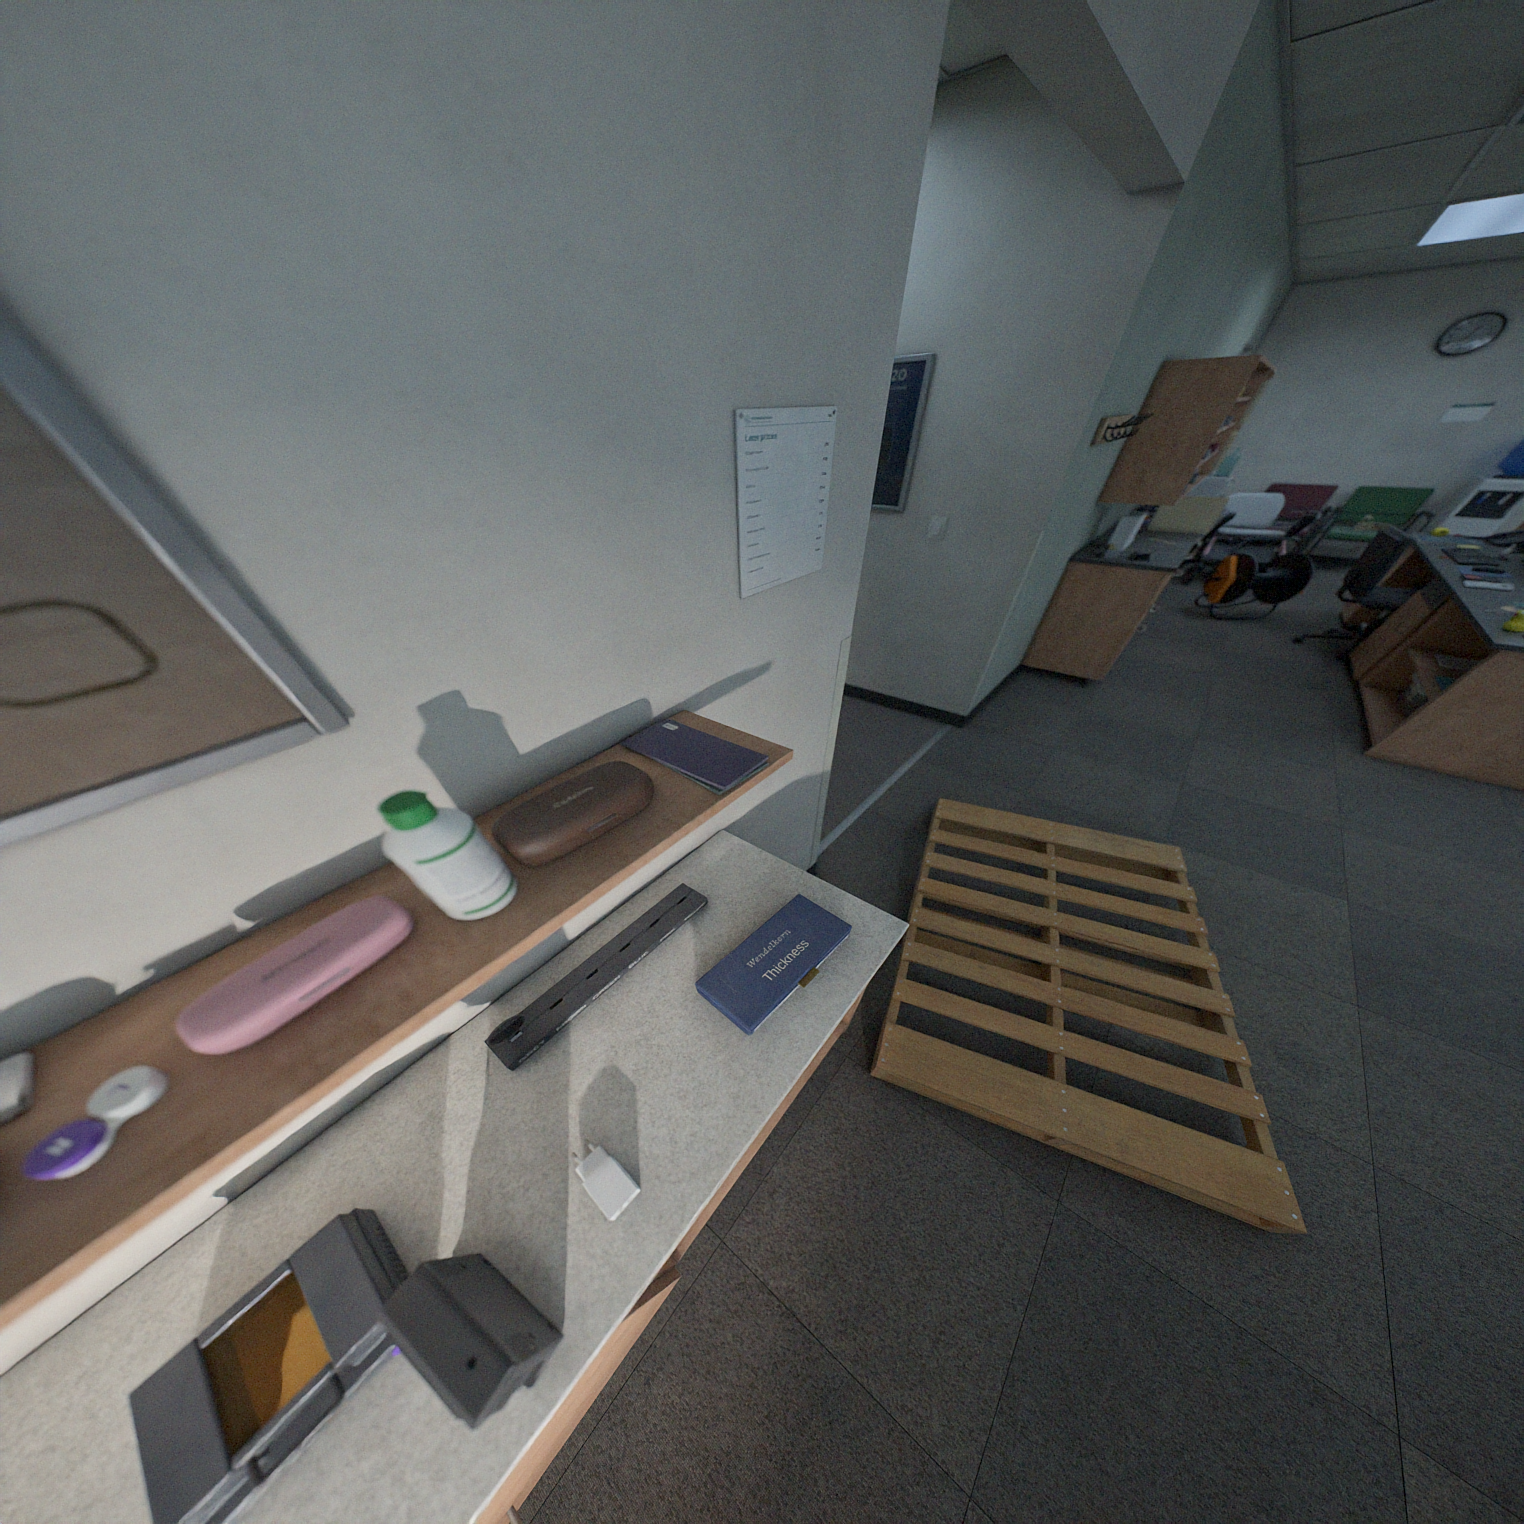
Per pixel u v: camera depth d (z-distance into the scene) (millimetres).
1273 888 1758
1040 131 1351
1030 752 2482
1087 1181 1114
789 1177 1136
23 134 221
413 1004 397
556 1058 711
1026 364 1652
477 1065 706
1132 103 921
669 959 835
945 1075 1215
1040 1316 952
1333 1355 904
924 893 1681
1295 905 1697
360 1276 490
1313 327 4216
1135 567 2505
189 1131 330
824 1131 1206
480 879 432
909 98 548
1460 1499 783
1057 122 1326
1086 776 2311
